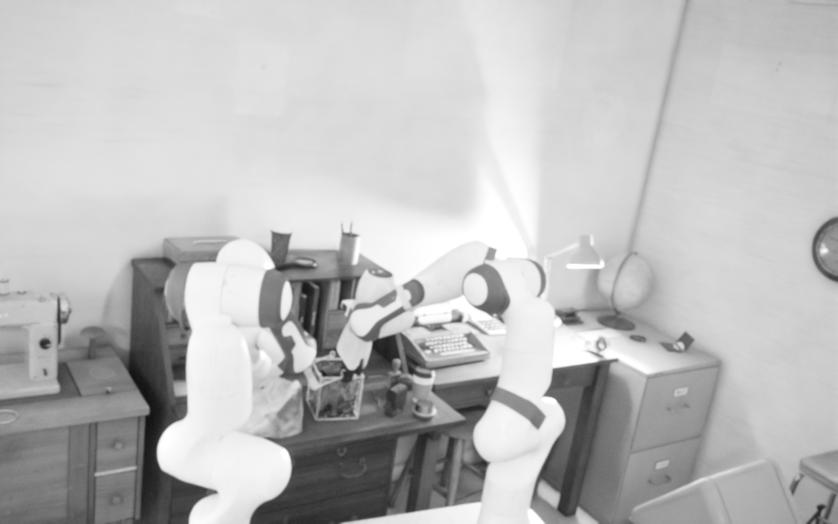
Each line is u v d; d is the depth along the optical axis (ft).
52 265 7.838
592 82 10.908
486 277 5.573
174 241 8.025
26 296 7.023
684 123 11.496
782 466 10.454
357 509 8.996
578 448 10.722
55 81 7.335
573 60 10.601
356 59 8.897
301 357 5.682
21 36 7.074
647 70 11.403
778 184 10.333
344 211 9.438
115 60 7.554
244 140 8.493
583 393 10.600
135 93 7.746
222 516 4.831
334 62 8.765
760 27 10.450
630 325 11.732
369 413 7.728
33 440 6.744
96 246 8.009
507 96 10.199
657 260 12.001
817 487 10.069
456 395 9.174
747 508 6.826
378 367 8.785
